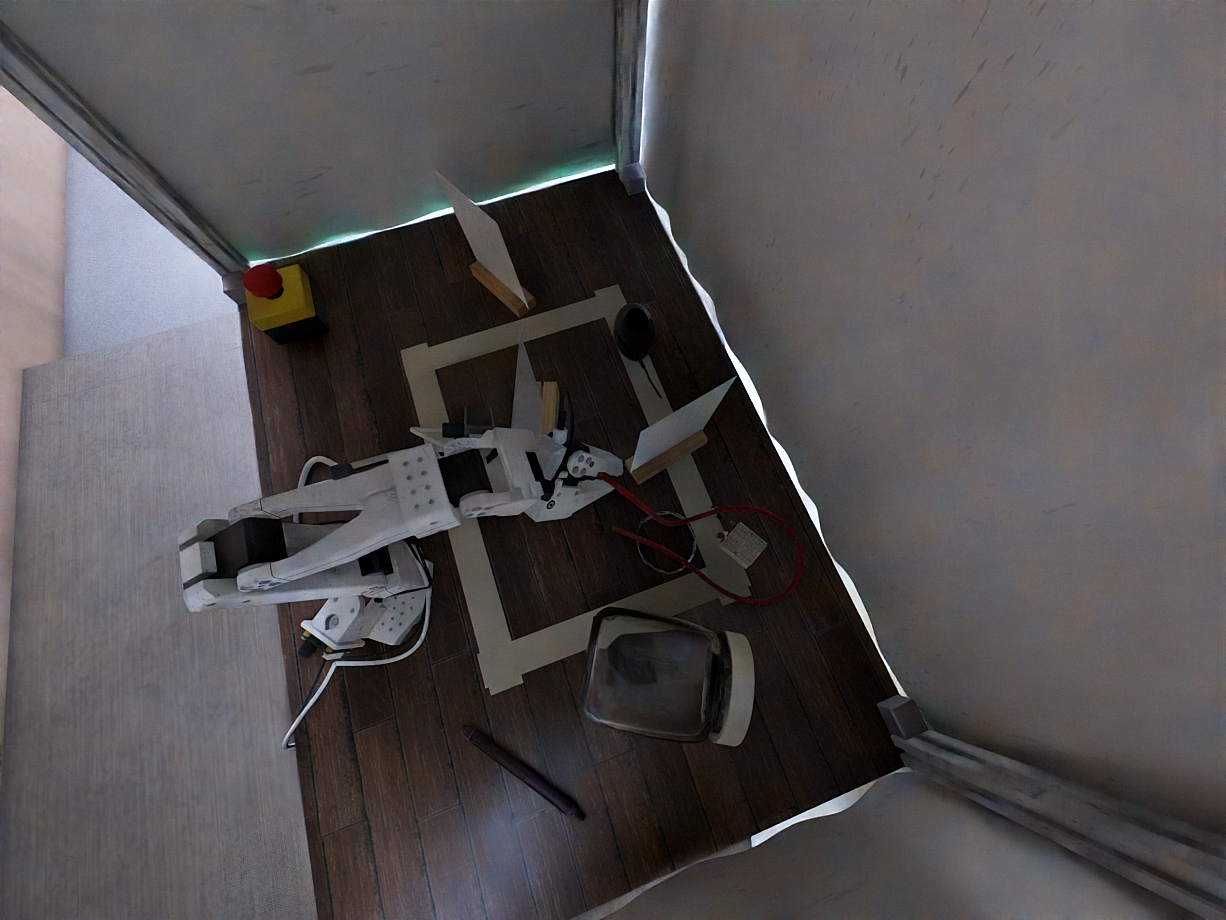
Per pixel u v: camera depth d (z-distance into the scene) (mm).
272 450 567
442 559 527
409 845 443
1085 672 282
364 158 578
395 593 433
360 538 289
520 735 472
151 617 1339
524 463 342
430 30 492
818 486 519
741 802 455
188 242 565
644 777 461
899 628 458
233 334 1635
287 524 335
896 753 468
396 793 456
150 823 1183
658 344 616
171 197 524
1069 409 244
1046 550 285
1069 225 220
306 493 296
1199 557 214
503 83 560
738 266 525
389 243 667
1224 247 175
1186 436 200
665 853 442
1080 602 276
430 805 453
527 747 469
